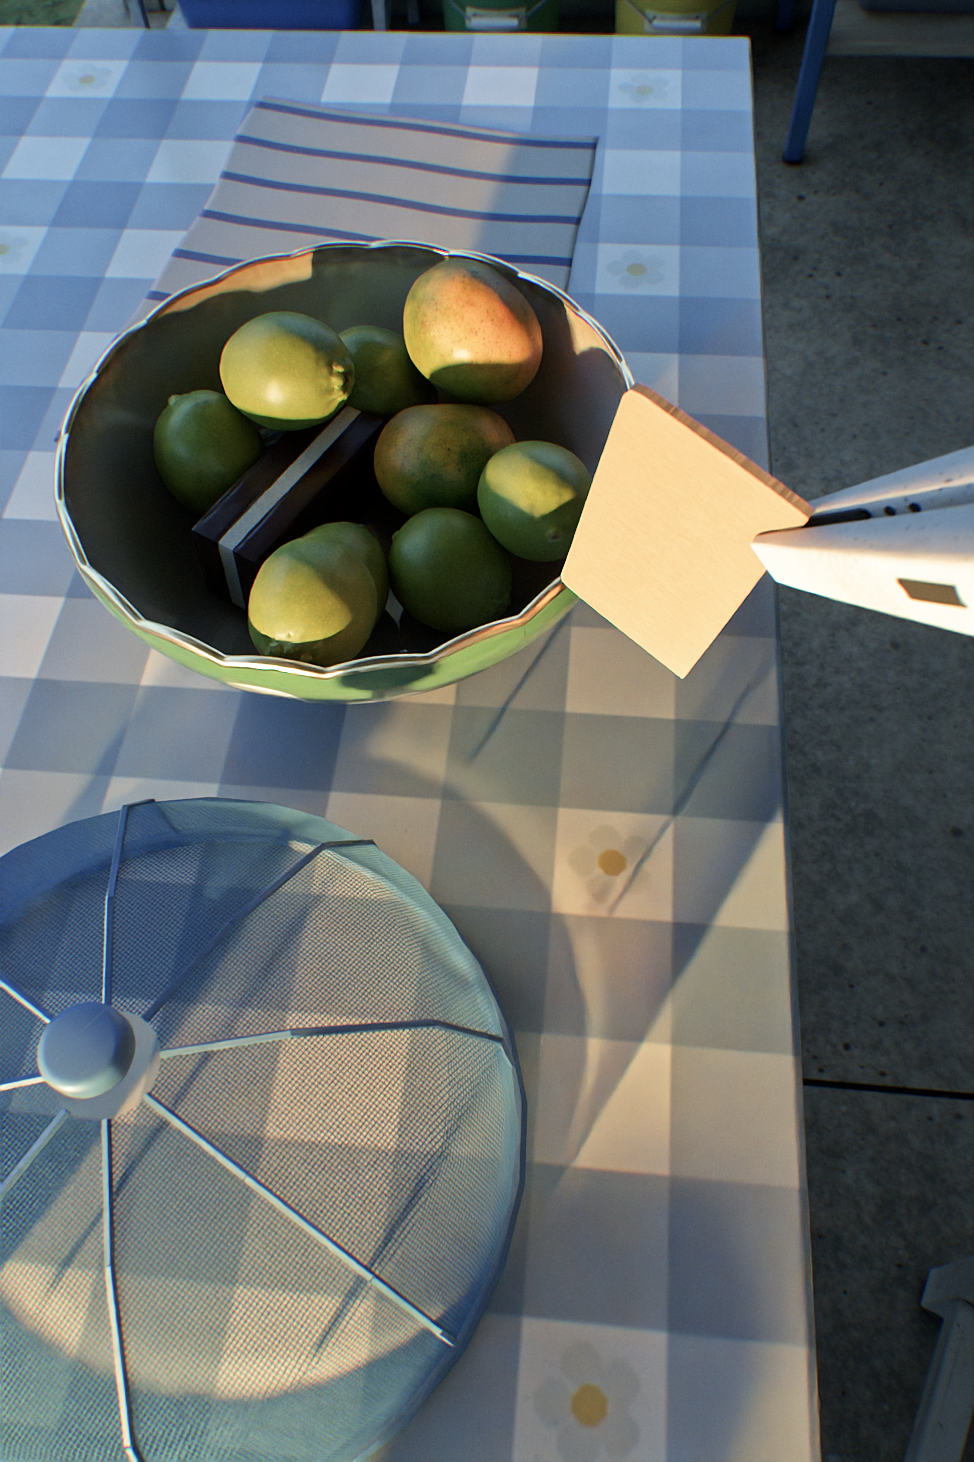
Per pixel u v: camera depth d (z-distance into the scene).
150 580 0.584
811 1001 1.283
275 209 0.867
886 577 0.302
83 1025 0.385
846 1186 1.179
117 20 2.494
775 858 0.568
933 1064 1.241
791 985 0.534
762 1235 0.477
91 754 0.615
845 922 1.331
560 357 0.623
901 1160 1.190
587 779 0.595
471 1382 0.452
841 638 1.547
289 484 0.583
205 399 0.585
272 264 0.629
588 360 0.606
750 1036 0.521
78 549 0.519
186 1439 0.445
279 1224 0.486
